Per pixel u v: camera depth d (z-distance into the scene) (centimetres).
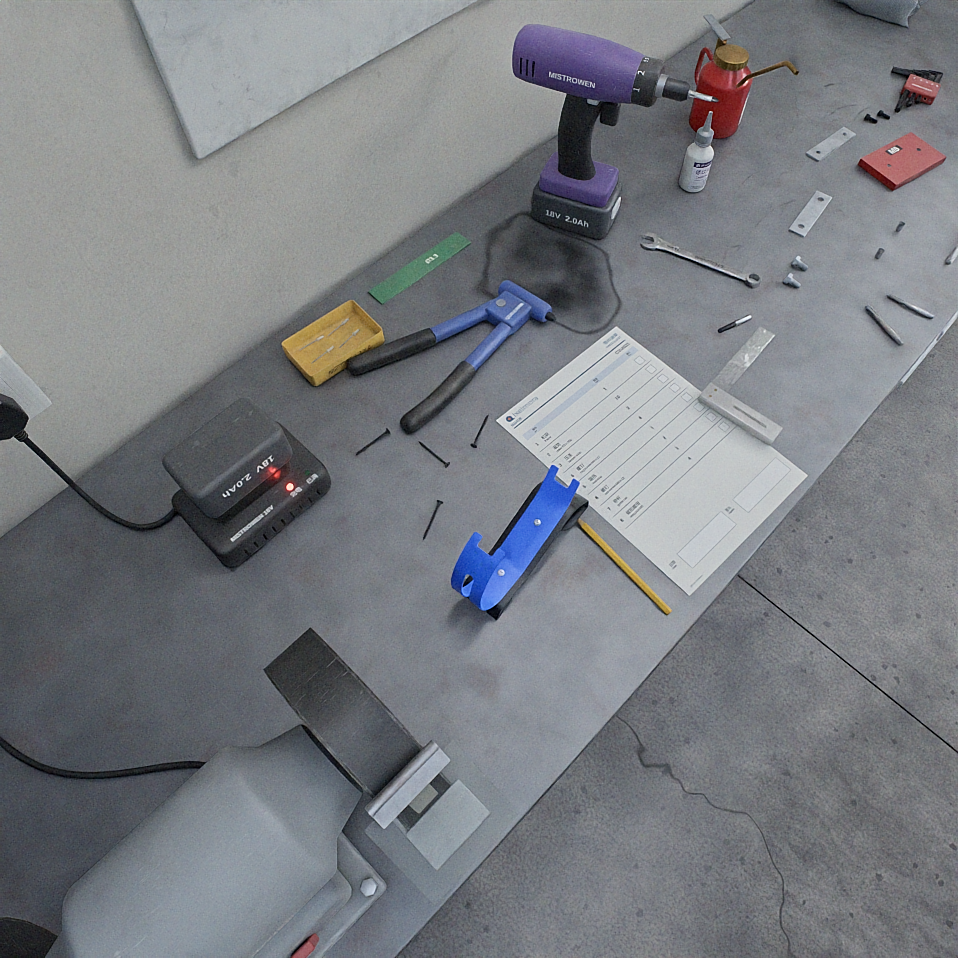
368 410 87.0
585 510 79.4
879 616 160.0
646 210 102.2
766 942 130.8
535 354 90.4
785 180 104.8
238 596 76.2
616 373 88.6
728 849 138.6
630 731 149.8
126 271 73.4
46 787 67.3
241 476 71.6
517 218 101.9
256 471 72.9
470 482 82.1
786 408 85.9
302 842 47.5
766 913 133.1
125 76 60.8
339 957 60.4
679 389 87.3
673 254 98.0
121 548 79.1
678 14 117.1
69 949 43.8
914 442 181.1
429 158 96.3
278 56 69.1
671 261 97.4
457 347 91.2
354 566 77.5
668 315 93.0
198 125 67.6
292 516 79.4
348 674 48.9
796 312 92.9
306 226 88.0
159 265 75.9
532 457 83.4
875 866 136.2
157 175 69.1
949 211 101.5
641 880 136.5
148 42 59.9
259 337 94.3
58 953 45.0
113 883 45.4
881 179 104.2
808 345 90.3
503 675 71.7
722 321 92.3
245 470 71.4
